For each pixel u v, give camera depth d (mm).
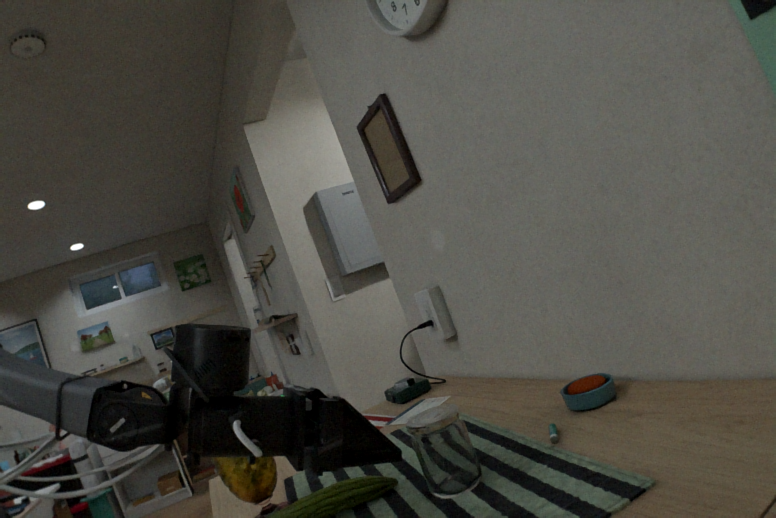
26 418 3856
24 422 3842
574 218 678
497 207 824
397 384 1082
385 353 2294
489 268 897
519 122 717
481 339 992
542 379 838
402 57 937
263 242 2636
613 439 508
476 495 501
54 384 439
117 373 4234
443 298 1080
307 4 1246
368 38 1027
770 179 424
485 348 988
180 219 4418
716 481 348
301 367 2752
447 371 1169
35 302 4092
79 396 436
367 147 1148
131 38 1789
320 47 1256
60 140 2276
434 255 1061
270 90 2061
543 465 510
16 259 3632
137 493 4045
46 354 4023
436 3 766
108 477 3909
